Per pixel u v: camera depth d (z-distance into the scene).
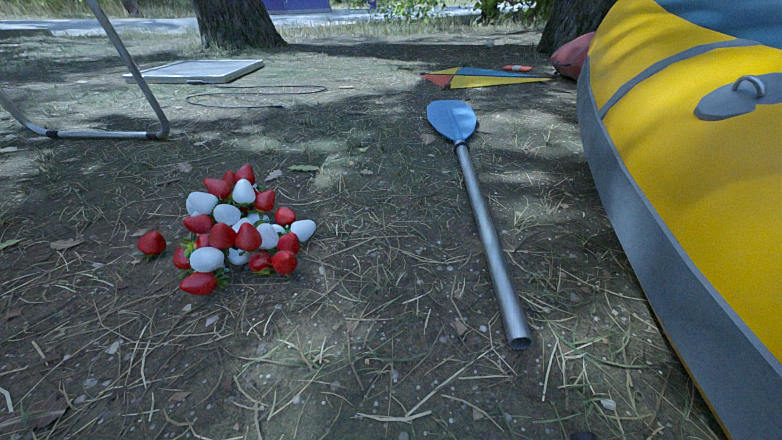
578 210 0.600
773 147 0.246
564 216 0.586
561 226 0.561
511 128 0.977
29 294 0.470
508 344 0.376
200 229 0.492
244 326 0.409
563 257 0.489
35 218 0.636
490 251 0.468
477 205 0.570
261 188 0.575
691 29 0.488
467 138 0.919
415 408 0.318
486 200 0.639
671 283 0.264
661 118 0.353
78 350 0.385
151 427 0.317
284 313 0.422
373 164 0.794
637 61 0.479
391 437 0.300
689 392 0.328
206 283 0.420
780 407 0.182
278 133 1.003
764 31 0.430
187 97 1.388
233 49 2.768
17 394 0.352
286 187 0.711
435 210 0.616
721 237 0.238
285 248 0.477
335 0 17.249
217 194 0.525
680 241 0.270
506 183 0.694
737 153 0.262
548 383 0.337
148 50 2.751
